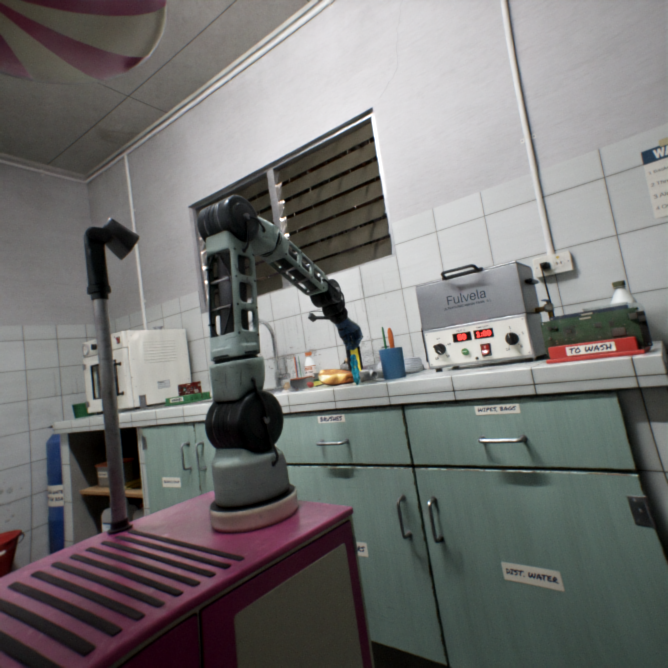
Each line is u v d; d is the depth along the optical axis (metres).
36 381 3.080
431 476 1.243
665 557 0.959
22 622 0.717
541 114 1.648
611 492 1.001
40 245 3.262
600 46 1.552
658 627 0.975
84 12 0.903
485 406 1.155
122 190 3.318
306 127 2.294
